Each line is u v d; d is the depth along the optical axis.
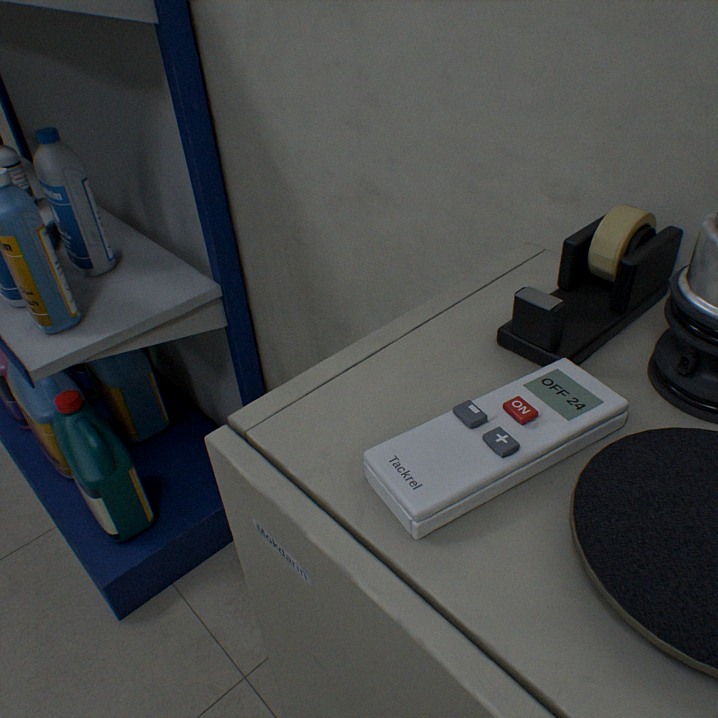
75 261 1.123
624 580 0.288
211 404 1.495
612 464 0.343
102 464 1.145
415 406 0.424
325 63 0.715
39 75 1.345
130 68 1.010
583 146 0.527
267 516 0.388
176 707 1.129
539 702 0.275
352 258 0.851
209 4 0.830
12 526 1.471
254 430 0.414
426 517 0.332
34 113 1.491
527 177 0.583
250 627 1.242
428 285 0.758
